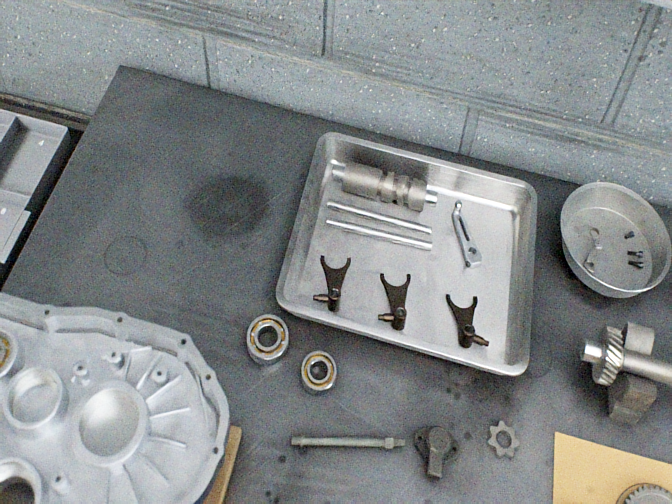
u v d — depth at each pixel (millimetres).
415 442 752
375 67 930
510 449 756
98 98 1110
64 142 1077
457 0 833
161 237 874
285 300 797
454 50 882
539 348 829
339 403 775
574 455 761
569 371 815
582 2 795
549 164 974
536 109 914
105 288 831
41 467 567
